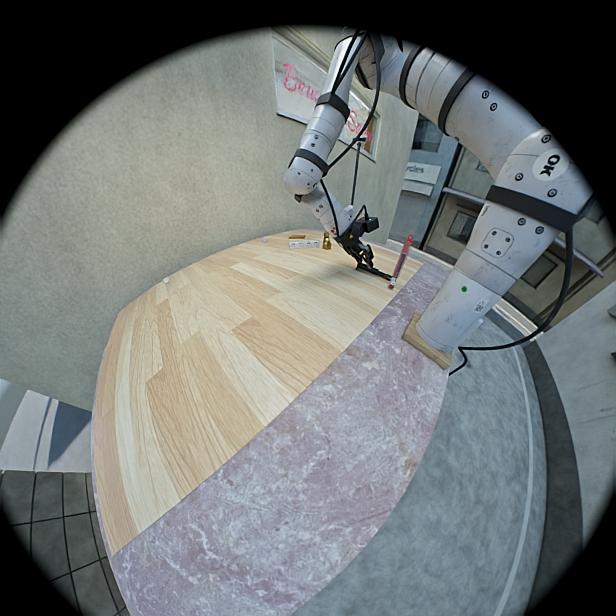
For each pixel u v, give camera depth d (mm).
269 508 122
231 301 339
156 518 92
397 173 1177
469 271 113
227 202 589
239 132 287
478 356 1247
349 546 93
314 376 215
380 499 121
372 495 125
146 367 232
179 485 124
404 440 157
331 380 212
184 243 595
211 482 134
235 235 793
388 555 436
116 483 102
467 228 3331
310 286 362
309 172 155
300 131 405
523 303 2178
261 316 296
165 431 164
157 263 547
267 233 946
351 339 254
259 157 462
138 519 83
